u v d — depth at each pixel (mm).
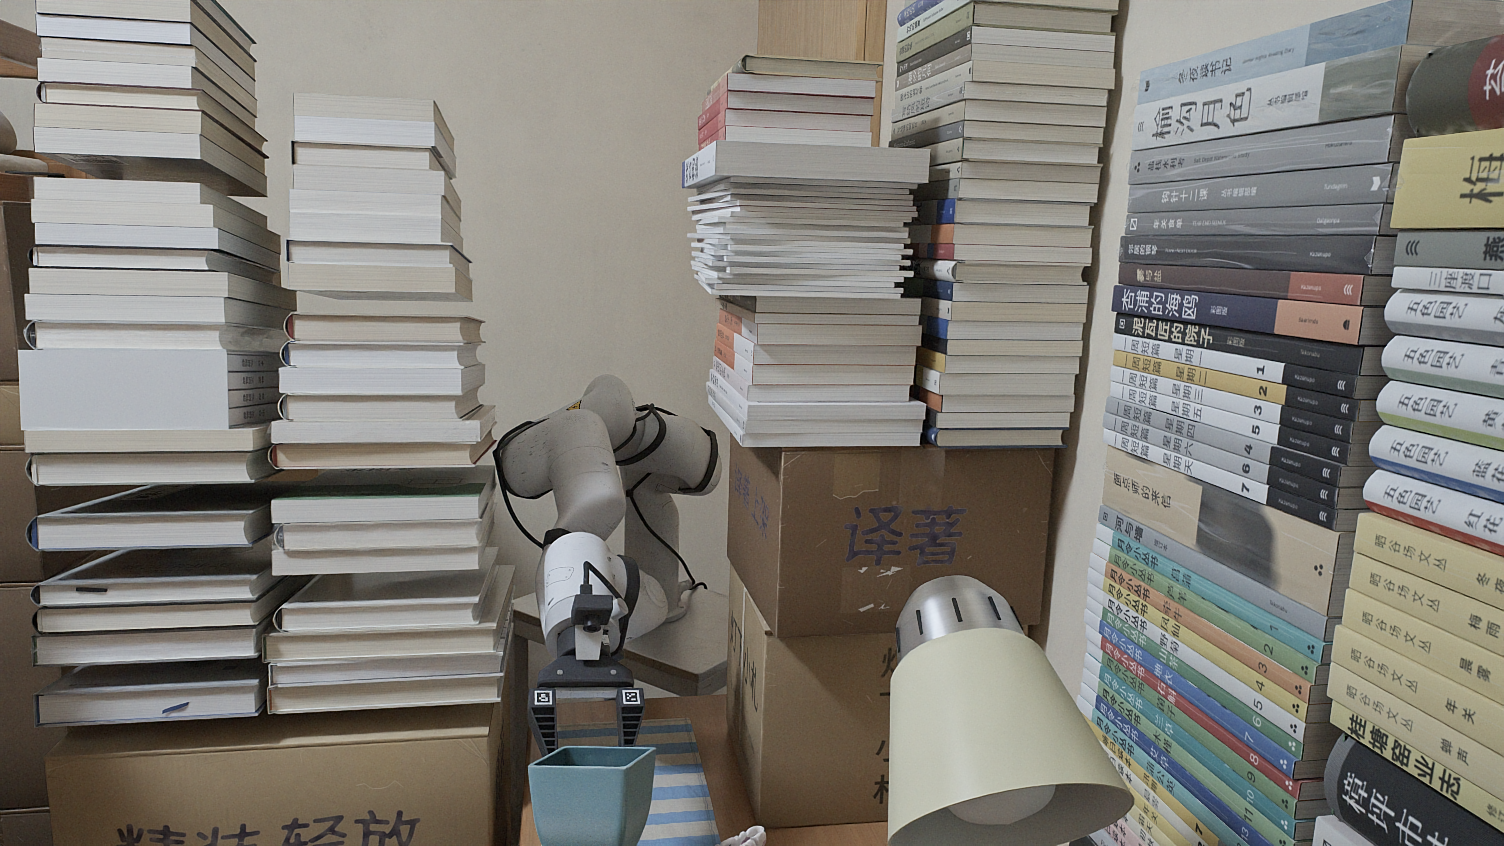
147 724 1074
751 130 931
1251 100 530
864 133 948
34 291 975
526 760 1219
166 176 1100
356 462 1035
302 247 1035
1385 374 462
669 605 1689
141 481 991
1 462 1123
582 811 791
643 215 2455
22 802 1199
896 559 1024
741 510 1179
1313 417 490
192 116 1008
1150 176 624
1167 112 604
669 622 1674
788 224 958
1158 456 615
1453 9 438
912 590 1034
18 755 1188
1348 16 469
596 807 789
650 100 2406
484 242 2402
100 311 983
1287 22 719
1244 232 538
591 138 2399
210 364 992
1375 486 453
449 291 1058
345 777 1060
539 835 800
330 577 1162
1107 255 958
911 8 1045
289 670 1039
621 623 1074
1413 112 432
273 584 1077
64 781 1011
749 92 926
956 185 938
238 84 1153
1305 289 490
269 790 1049
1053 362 986
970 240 944
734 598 1239
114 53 1004
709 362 2555
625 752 871
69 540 984
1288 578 508
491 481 1260
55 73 992
